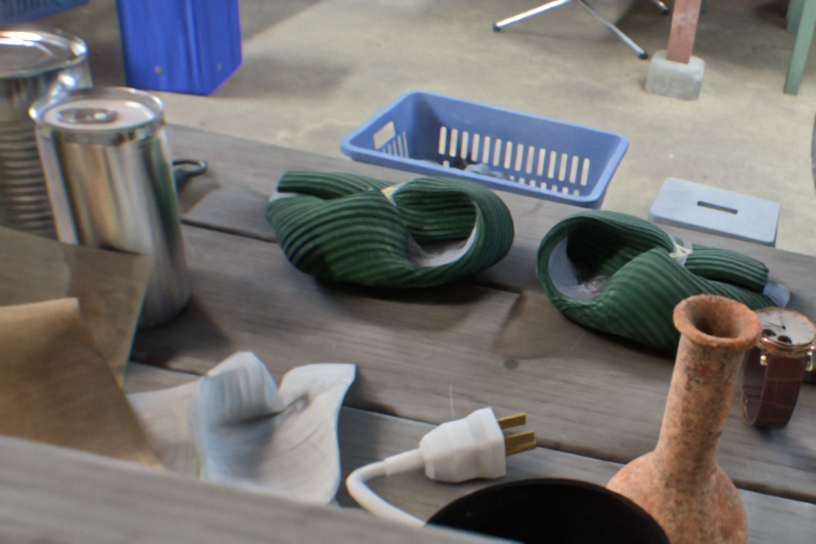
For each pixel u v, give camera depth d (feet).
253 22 11.055
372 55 10.795
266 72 9.796
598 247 1.864
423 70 10.663
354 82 9.984
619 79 11.595
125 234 1.404
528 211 2.099
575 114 10.306
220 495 0.414
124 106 1.421
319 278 1.724
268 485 1.252
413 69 10.634
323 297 1.674
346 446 1.362
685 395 1.071
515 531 1.027
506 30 12.526
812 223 8.928
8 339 1.014
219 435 1.310
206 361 1.469
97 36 9.837
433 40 11.639
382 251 1.646
